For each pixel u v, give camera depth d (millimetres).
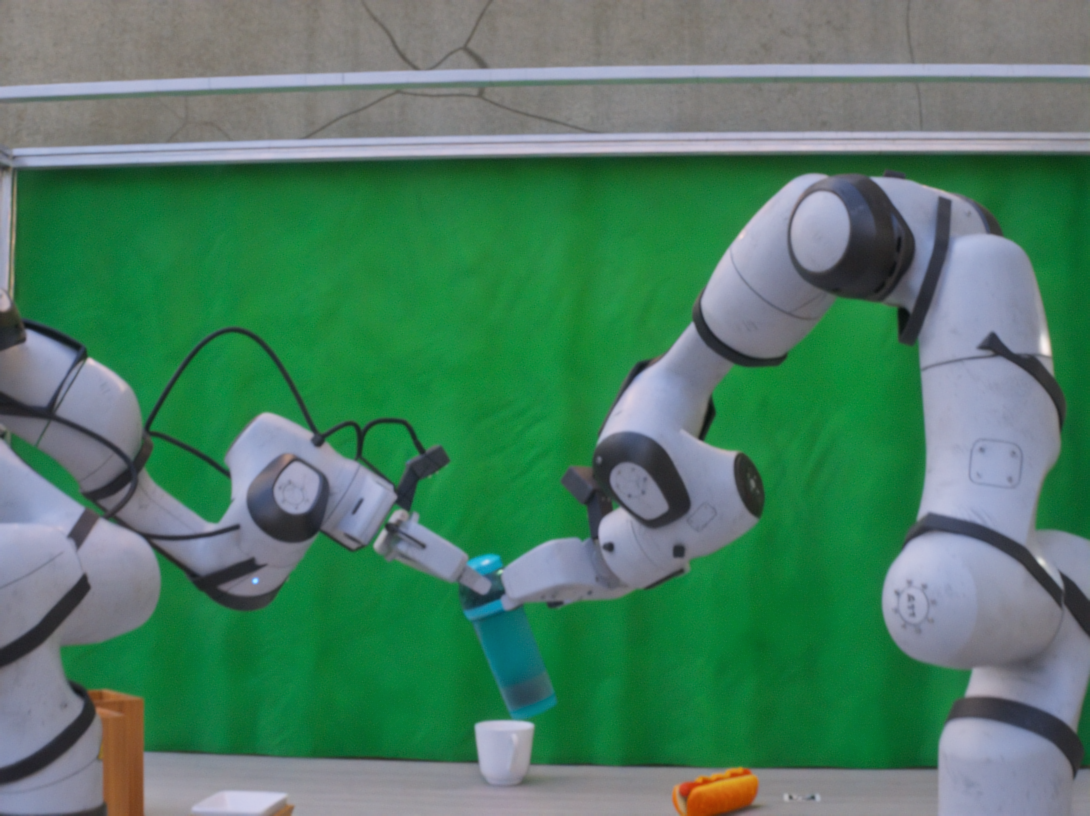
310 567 2582
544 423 2553
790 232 1426
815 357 2528
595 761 2535
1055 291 2485
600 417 2560
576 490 1829
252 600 1826
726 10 2606
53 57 2722
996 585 1263
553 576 1752
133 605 1473
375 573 2595
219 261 2625
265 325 2616
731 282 1551
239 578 1799
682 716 2528
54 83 2720
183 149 2588
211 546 1815
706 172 2549
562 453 2545
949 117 2563
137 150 2596
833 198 1385
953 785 1325
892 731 2481
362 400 2599
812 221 1392
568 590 1812
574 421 2552
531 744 2358
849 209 1372
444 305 2584
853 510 2507
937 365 1365
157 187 2638
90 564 1427
